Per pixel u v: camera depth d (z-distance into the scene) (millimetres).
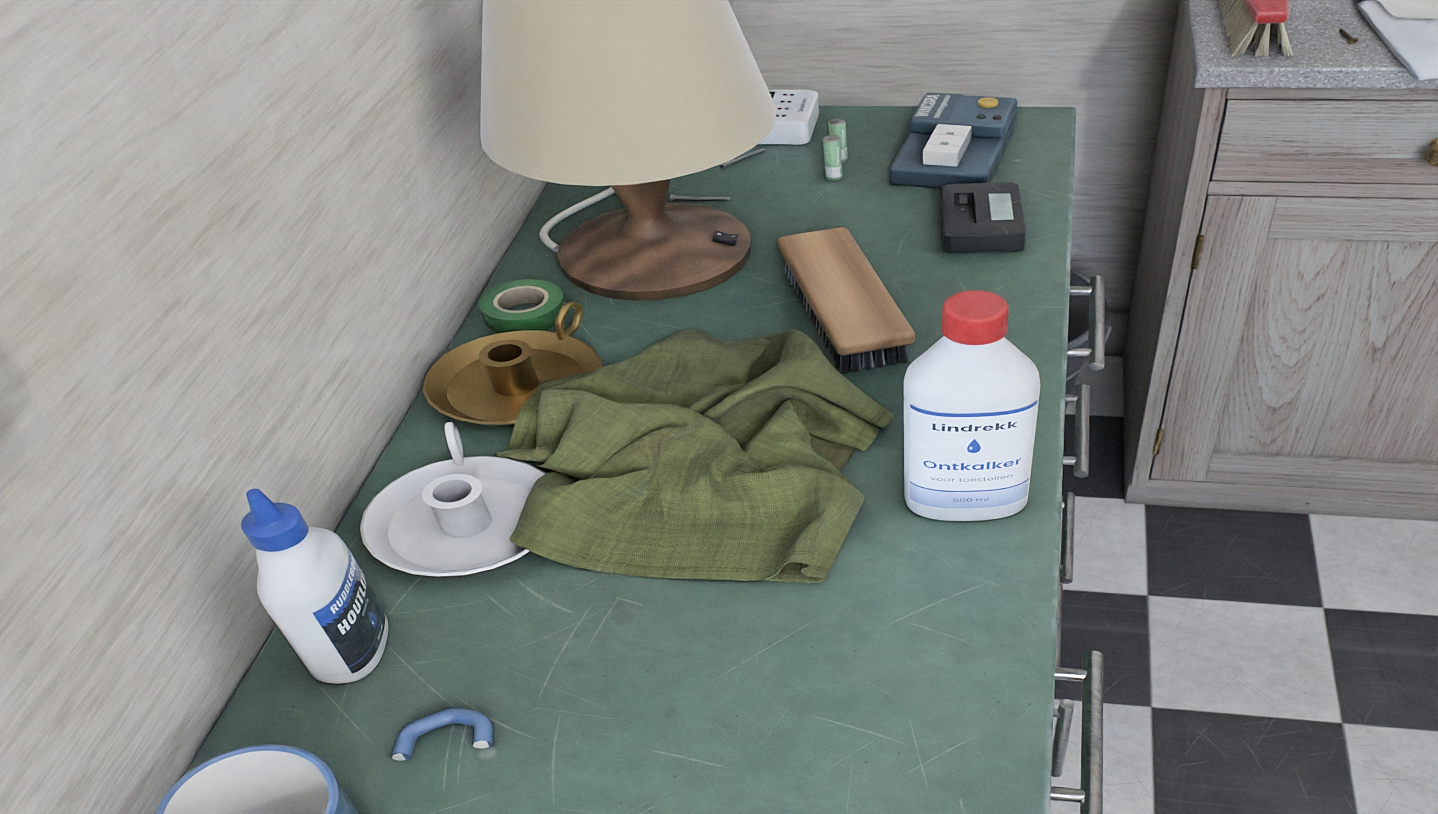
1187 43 1571
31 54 611
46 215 628
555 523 872
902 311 1054
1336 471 1779
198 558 767
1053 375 977
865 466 917
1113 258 2063
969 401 776
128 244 686
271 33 798
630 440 908
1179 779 1583
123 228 682
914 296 1068
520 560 874
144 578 720
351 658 785
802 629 808
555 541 869
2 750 626
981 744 734
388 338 975
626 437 908
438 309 1054
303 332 859
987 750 731
